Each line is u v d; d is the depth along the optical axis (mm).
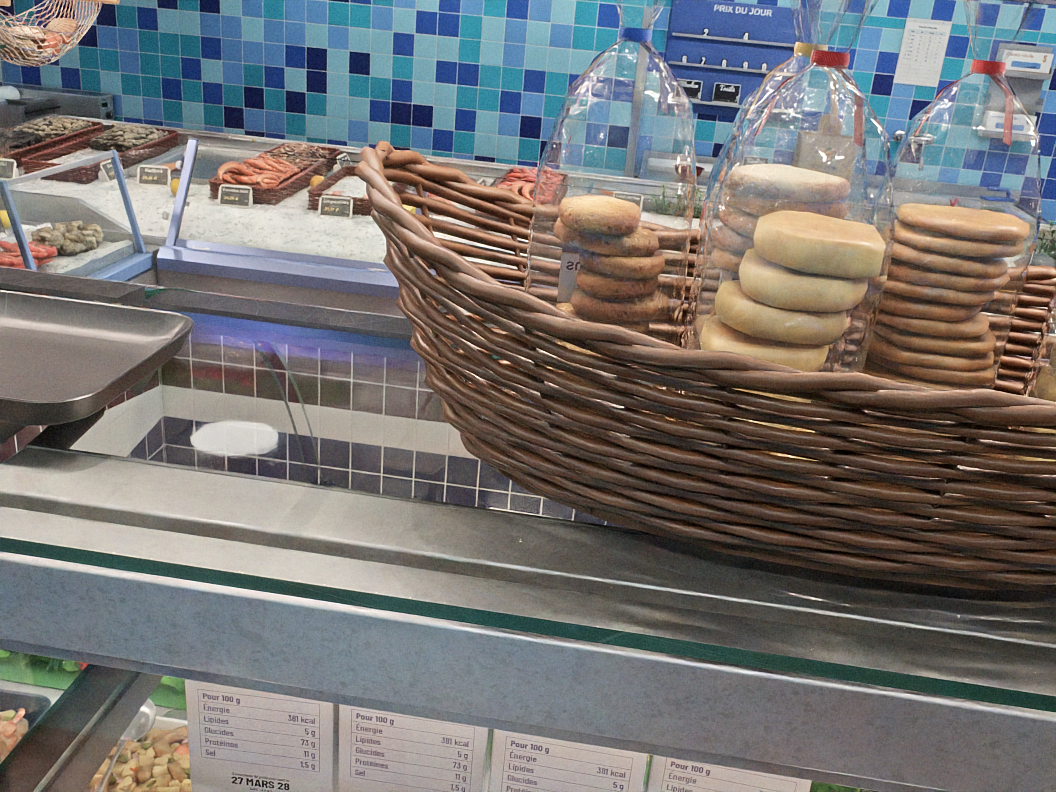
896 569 429
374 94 4933
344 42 4859
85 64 5067
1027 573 430
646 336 396
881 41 5082
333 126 5018
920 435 385
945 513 406
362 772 609
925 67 5095
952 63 5077
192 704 601
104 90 5104
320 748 606
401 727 592
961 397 371
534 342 416
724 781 576
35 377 555
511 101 4859
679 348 393
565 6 4666
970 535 414
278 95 4997
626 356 395
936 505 405
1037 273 563
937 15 5004
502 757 588
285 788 620
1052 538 410
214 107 5062
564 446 444
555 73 4784
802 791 569
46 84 5133
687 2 5120
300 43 4889
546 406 432
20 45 2968
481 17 4733
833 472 402
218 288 2912
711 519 438
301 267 2864
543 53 4757
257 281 2879
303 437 3072
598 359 407
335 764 618
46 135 3560
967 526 412
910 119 5201
